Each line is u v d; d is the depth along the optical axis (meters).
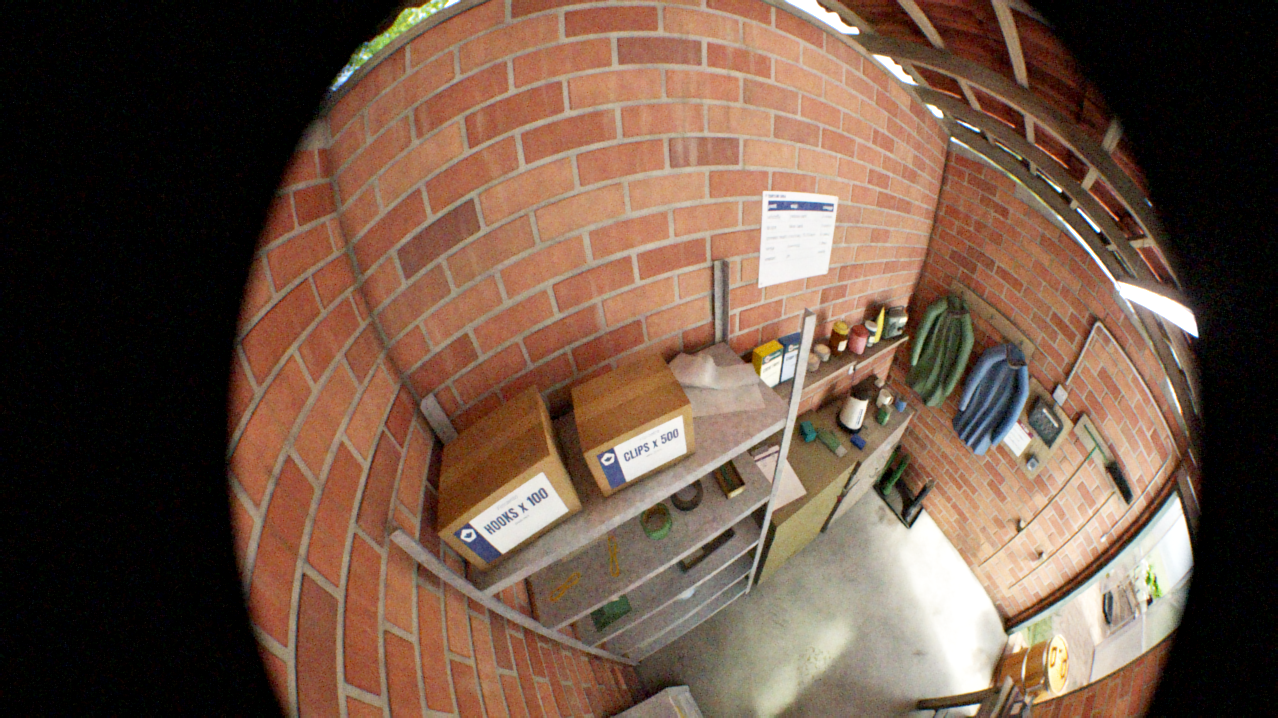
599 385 0.621
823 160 0.702
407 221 0.242
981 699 0.731
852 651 1.602
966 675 1.271
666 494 0.640
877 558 1.996
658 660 1.637
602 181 0.482
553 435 0.601
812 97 0.529
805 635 1.711
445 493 0.407
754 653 1.663
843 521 2.215
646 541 0.907
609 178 0.484
